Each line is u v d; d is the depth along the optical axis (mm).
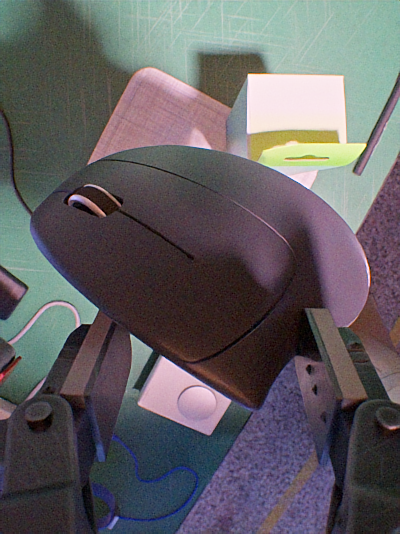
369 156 406
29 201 410
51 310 433
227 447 471
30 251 420
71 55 385
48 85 389
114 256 101
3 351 306
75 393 79
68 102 393
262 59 392
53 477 60
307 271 122
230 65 393
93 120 398
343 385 80
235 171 135
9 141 394
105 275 98
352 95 402
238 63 393
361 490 54
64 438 67
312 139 248
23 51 381
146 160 134
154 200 115
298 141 248
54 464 62
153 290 96
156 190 119
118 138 399
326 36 390
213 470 477
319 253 130
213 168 133
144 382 452
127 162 134
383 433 67
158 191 119
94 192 115
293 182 144
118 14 379
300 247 123
